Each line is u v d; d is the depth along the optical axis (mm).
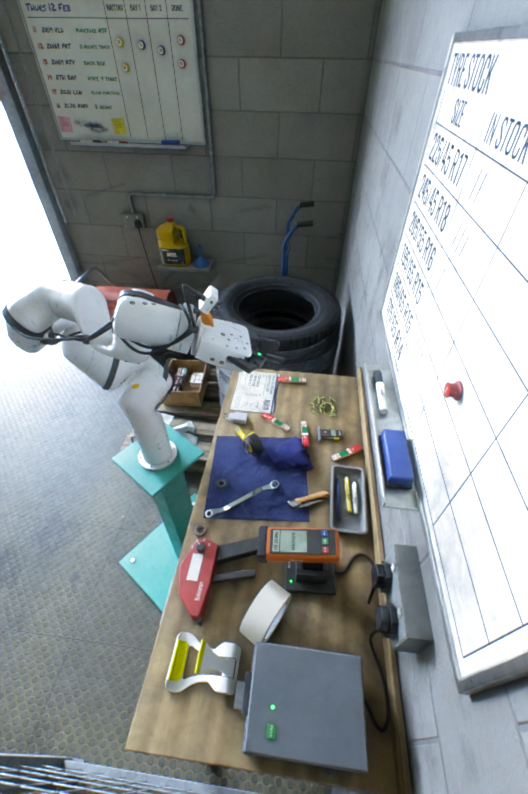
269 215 2427
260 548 756
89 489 2066
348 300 1952
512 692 371
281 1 1744
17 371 2804
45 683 1436
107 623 1588
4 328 3226
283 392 1329
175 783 1184
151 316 606
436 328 631
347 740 577
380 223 1269
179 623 793
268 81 1953
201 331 636
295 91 1969
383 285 1134
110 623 1588
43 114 2179
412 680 630
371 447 1088
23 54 1995
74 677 1451
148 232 2604
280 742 575
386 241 1148
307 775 630
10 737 1323
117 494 2044
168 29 1848
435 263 665
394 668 699
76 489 2065
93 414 2486
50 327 804
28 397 2599
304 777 628
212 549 873
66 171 2385
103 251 2746
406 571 633
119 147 2253
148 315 604
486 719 410
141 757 1290
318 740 577
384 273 1135
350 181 2234
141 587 1683
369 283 1377
